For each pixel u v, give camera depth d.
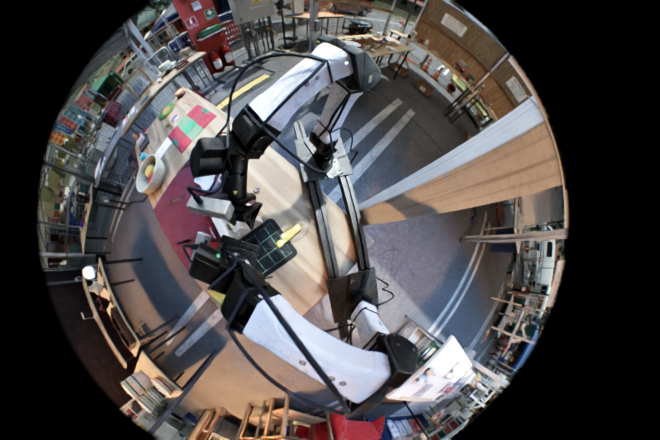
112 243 1.320
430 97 1.563
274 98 0.186
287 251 0.573
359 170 1.385
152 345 1.118
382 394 0.081
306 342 0.129
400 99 1.518
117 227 1.351
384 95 1.518
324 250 0.534
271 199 0.597
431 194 0.216
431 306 1.214
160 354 1.007
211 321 1.229
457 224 1.316
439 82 1.678
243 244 0.356
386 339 0.146
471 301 1.172
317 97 1.496
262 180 0.605
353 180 1.374
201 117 0.655
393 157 1.403
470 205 0.143
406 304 1.234
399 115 1.476
